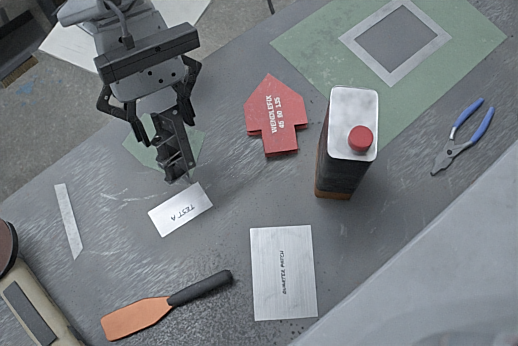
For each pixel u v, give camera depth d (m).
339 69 0.838
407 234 0.740
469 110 0.805
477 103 0.811
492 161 0.786
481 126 0.797
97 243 0.724
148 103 0.809
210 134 0.791
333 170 0.623
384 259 0.726
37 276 0.702
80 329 0.677
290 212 0.749
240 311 0.694
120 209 0.744
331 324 0.283
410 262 0.297
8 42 1.904
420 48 0.861
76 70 1.857
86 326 0.679
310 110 0.810
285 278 0.711
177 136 0.610
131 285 0.703
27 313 0.616
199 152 0.778
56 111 1.792
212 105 0.810
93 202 0.746
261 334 0.684
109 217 0.739
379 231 0.741
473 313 0.286
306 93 0.821
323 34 0.864
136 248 0.723
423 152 0.789
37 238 0.723
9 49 1.891
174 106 0.619
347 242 0.734
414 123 0.807
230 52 0.847
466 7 0.900
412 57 0.852
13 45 1.898
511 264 0.297
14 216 0.734
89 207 0.743
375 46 0.859
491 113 0.805
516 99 0.831
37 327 0.612
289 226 0.739
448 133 0.802
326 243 0.733
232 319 0.690
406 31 0.874
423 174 0.775
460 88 0.834
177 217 0.741
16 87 1.829
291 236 0.734
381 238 0.737
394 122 0.805
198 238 0.731
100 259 0.715
